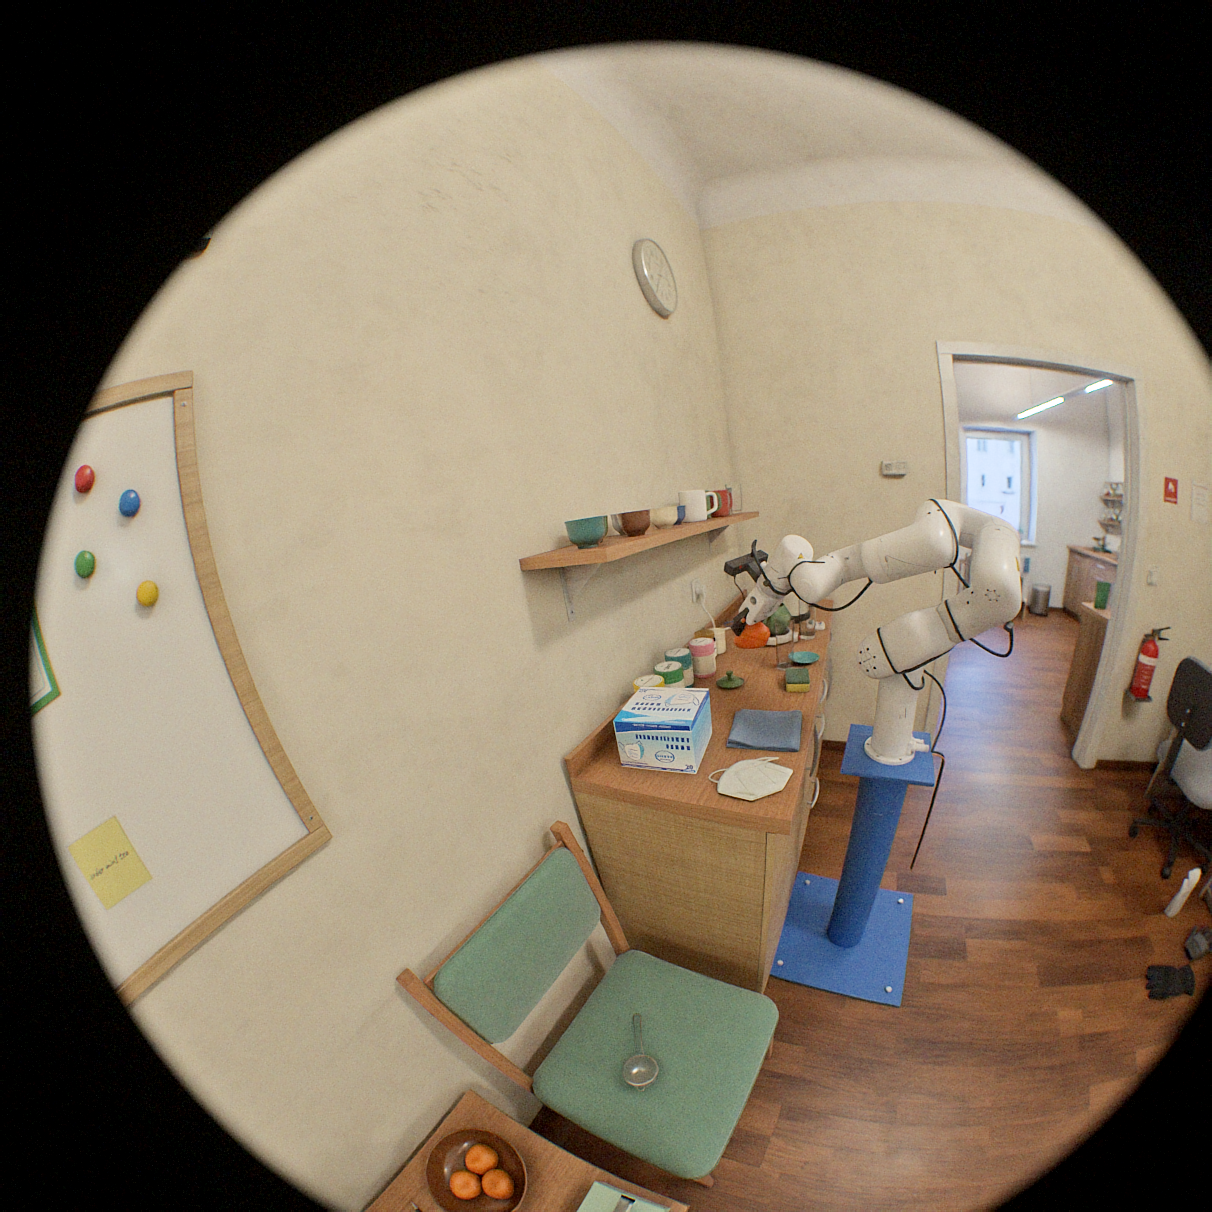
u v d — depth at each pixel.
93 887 0.119
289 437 0.321
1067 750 1.783
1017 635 3.450
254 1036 0.244
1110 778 1.472
